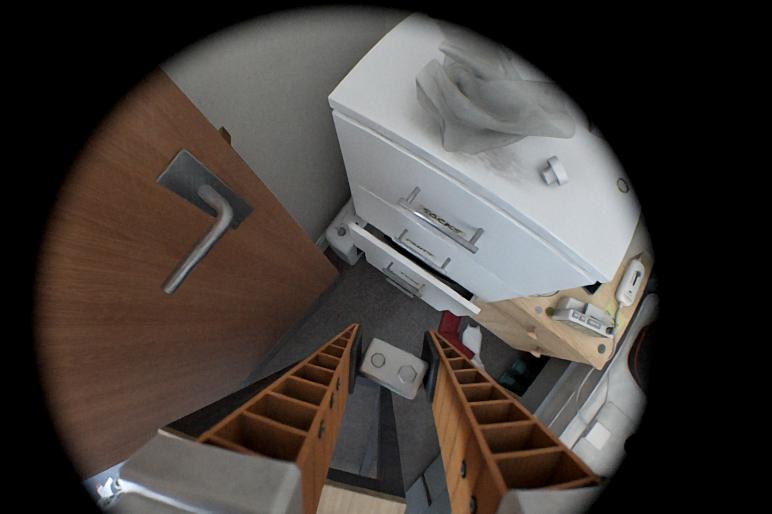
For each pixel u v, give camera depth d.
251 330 0.788
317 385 0.075
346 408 1.274
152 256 0.313
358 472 1.259
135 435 0.640
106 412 0.457
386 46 0.300
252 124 0.503
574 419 0.676
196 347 0.586
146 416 0.619
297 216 0.907
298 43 0.443
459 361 0.099
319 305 1.255
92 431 0.454
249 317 0.705
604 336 0.574
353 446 1.265
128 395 0.486
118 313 0.329
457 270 0.569
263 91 0.468
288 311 0.941
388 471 0.441
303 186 0.817
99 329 0.318
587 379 0.721
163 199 0.270
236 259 0.467
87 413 0.406
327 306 1.298
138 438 0.669
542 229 0.277
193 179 0.278
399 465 0.468
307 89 0.555
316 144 0.727
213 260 0.418
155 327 0.417
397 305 1.256
